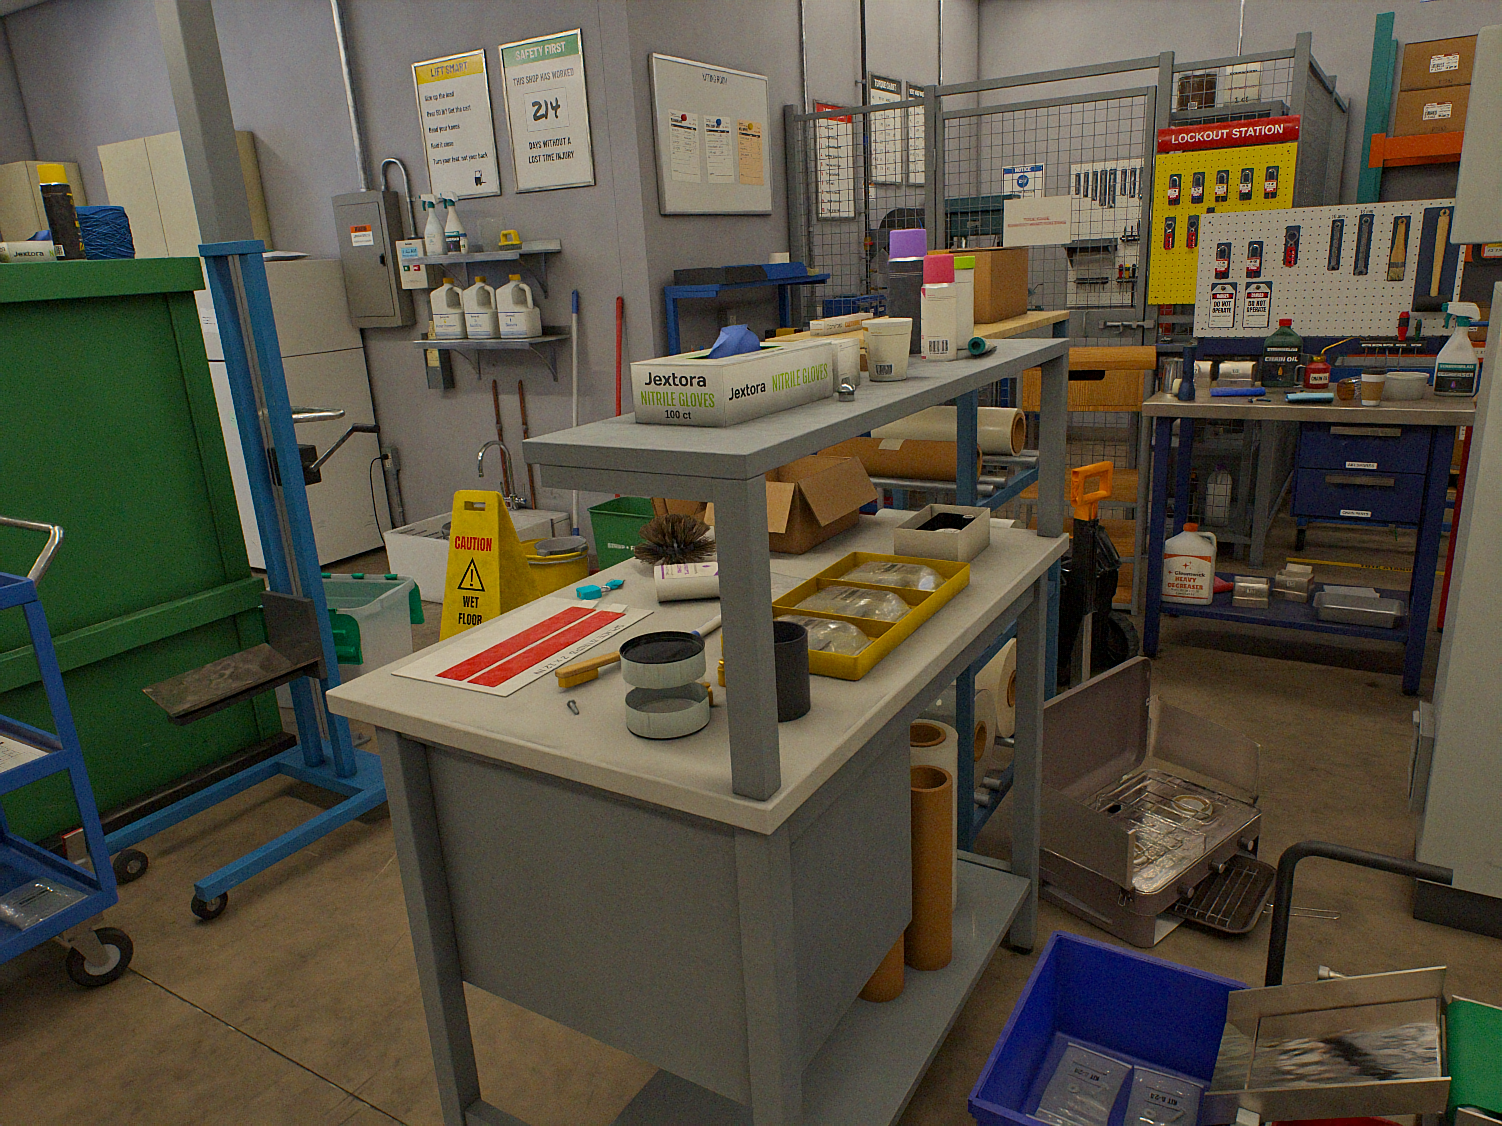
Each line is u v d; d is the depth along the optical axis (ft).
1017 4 22.839
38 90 20.556
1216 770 8.256
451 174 15.506
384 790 9.128
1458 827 6.894
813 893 4.356
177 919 8.035
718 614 5.286
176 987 7.257
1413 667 10.498
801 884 4.248
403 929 7.754
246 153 17.537
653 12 13.686
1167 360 11.623
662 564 5.912
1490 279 19.831
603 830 4.292
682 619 5.243
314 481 8.869
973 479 6.757
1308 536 16.140
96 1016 7.013
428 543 15.023
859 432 3.770
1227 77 13.995
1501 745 6.631
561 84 14.040
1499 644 6.484
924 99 15.449
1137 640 11.367
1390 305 11.064
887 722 4.549
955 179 23.181
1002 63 23.336
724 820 3.532
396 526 18.474
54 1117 6.174
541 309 15.336
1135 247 22.889
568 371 15.393
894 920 5.204
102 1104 6.252
